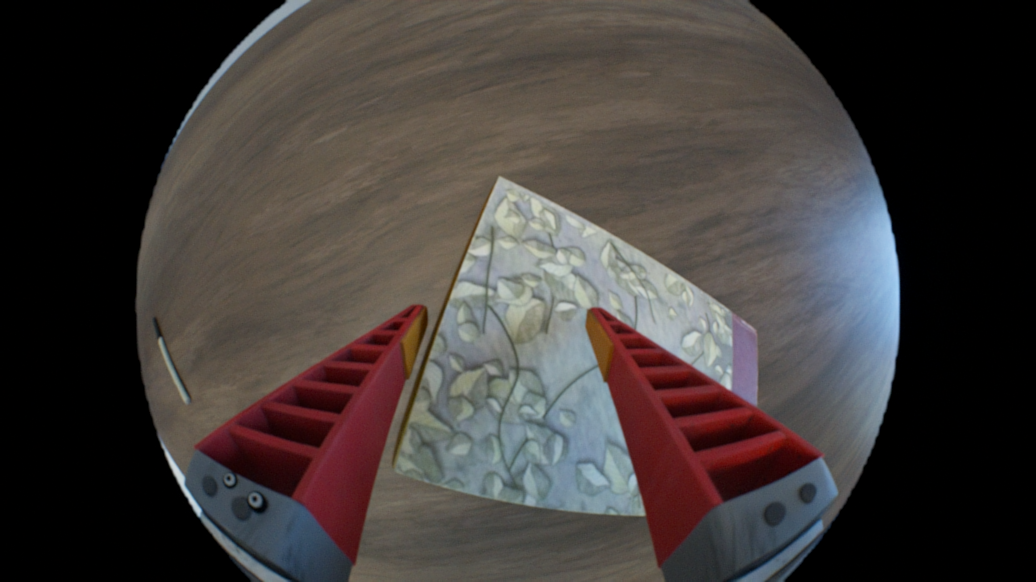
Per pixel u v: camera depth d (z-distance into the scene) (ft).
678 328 0.448
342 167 0.632
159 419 0.696
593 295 0.403
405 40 0.608
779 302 0.653
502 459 0.286
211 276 0.647
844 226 0.636
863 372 0.672
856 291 0.651
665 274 0.472
